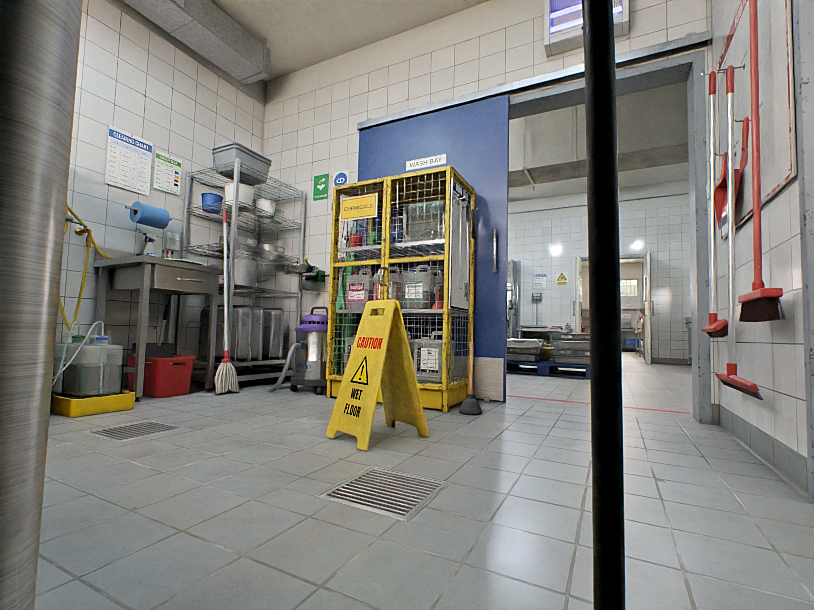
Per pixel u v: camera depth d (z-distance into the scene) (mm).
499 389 2721
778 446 1423
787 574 803
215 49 3177
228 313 2949
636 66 2515
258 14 3203
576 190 8471
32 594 135
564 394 3240
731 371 1661
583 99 2789
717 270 2236
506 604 690
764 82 1498
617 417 159
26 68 128
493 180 2840
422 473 1324
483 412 2395
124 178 2877
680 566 823
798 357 1268
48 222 134
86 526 919
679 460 1544
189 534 897
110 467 1301
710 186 2015
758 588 755
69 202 2596
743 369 1800
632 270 14391
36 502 135
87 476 1219
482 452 1579
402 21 3235
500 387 2719
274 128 3980
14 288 125
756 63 1431
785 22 1316
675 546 903
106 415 2045
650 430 2041
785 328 1362
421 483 1251
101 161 2759
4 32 124
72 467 1292
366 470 1340
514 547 877
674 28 2437
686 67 2434
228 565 784
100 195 2753
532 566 806
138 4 2752
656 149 3955
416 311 2524
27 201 128
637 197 8123
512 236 9245
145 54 3023
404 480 1259
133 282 2624
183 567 771
